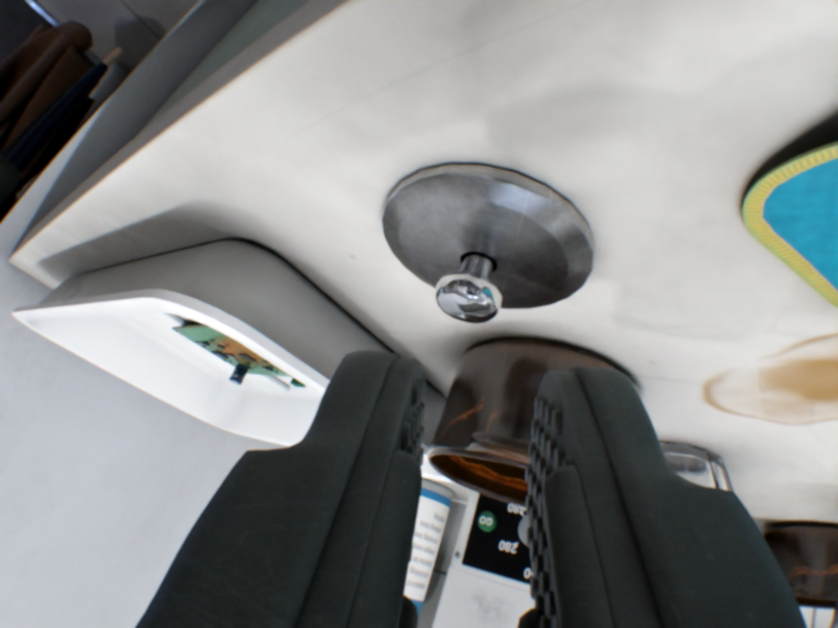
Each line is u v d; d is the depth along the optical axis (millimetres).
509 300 167
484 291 136
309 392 390
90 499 406
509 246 140
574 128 108
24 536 360
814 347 146
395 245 161
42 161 895
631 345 182
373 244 177
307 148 142
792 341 148
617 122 103
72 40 911
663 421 234
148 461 451
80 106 944
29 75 858
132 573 426
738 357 166
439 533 605
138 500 440
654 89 94
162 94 486
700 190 111
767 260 122
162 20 1225
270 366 333
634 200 121
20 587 350
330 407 52
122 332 376
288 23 131
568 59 95
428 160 131
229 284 182
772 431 207
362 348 236
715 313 149
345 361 62
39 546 368
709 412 210
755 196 104
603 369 61
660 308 156
